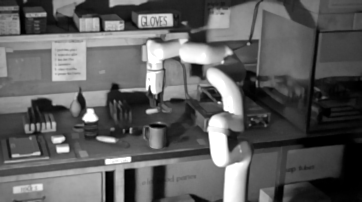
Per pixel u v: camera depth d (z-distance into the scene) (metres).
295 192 3.231
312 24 2.768
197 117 2.932
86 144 2.689
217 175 3.402
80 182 2.632
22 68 2.997
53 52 3.017
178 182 3.335
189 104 3.036
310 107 2.861
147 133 2.836
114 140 2.678
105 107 3.165
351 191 3.706
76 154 2.583
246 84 3.421
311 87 2.829
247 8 3.286
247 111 2.957
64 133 2.797
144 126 2.921
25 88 3.032
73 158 2.536
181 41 2.618
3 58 2.948
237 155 2.300
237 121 2.295
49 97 3.079
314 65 2.797
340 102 3.327
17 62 2.980
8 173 2.442
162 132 2.637
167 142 2.739
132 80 3.201
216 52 2.394
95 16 2.828
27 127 2.779
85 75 3.106
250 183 3.490
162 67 2.682
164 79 2.733
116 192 2.656
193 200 3.258
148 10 3.036
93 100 3.159
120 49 3.128
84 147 2.656
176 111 3.140
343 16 2.767
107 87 3.168
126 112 2.891
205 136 2.823
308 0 2.786
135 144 2.706
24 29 2.853
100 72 3.129
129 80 3.196
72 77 3.087
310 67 2.812
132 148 2.662
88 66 3.101
